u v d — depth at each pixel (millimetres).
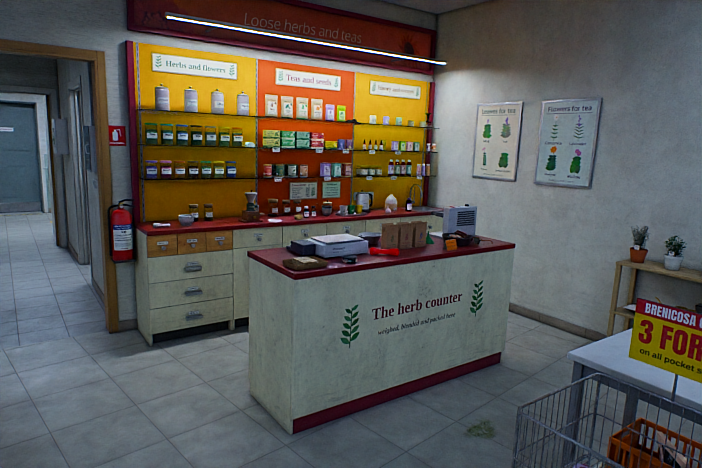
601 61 4013
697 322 1573
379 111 5178
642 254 3692
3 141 9416
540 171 4527
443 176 5536
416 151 5300
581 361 2039
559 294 4475
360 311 2843
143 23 3772
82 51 3583
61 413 2854
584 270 4264
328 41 4277
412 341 3131
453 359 3393
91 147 4340
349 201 5151
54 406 2924
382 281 2901
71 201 6346
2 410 2862
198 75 4058
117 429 2720
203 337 4009
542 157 4500
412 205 5668
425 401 3136
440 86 5472
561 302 4465
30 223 8640
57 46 3492
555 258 4481
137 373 3365
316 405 2773
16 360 3489
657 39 3666
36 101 9437
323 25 4645
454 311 3314
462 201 5335
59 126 6024
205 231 3861
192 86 4053
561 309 4470
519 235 4776
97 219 4701
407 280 3016
